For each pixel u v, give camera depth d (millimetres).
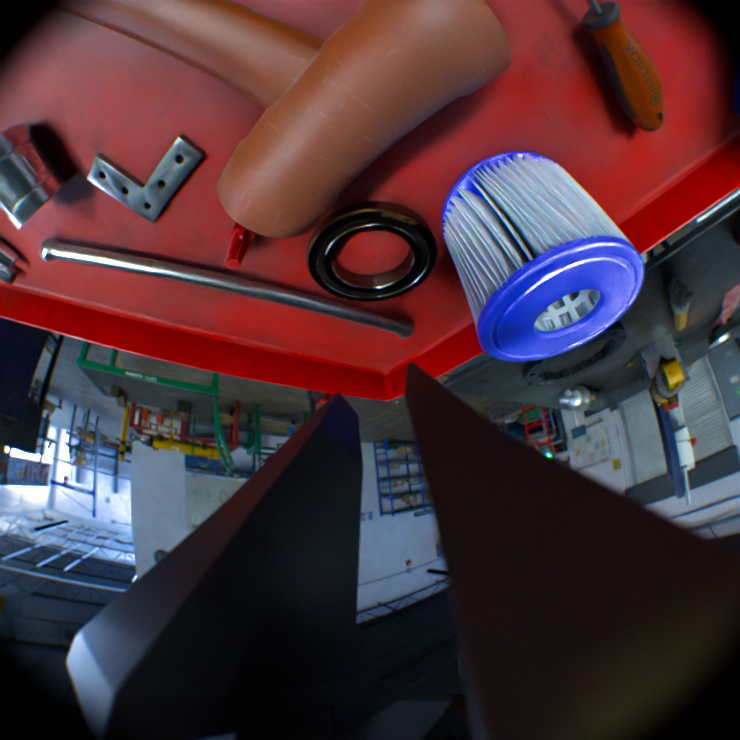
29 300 108
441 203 147
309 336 267
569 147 98
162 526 3022
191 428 4197
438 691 1517
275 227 95
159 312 198
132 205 100
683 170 76
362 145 72
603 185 115
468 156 116
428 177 130
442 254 186
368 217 139
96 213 94
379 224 145
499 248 112
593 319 122
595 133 83
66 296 139
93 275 135
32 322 108
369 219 141
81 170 65
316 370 299
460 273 152
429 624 3556
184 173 97
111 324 173
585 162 104
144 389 1240
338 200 141
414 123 69
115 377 1067
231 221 139
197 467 3551
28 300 107
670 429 556
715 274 160
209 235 144
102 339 163
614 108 64
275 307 222
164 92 55
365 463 6099
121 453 2969
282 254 172
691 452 480
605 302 107
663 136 64
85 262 106
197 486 3769
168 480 3499
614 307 112
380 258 186
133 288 164
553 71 59
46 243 79
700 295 208
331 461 56
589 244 74
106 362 2046
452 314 255
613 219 139
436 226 163
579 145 94
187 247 147
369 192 138
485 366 356
